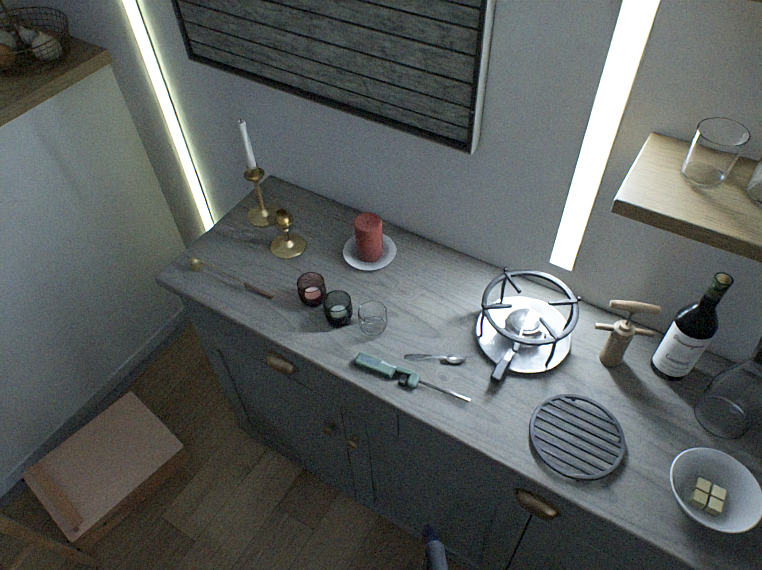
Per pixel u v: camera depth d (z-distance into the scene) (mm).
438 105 1189
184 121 1785
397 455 1487
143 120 1910
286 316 1381
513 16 1017
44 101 1670
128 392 2224
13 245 1758
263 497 2047
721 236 860
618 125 1043
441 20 1067
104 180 1943
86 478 2012
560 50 1012
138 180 2063
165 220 2250
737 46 868
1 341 1850
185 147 1874
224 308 1403
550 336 1301
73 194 1864
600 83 1009
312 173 1616
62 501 1939
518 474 1124
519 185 1256
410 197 1467
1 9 1891
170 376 2379
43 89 1629
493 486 1282
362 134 1409
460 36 1061
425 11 1065
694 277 1176
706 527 1010
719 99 930
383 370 1252
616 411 1194
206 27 1411
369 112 1308
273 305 1403
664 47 921
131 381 2371
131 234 2132
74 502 1960
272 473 2101
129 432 2117
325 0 1168
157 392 2334
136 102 1859
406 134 1332
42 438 2151
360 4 1130
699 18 870
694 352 1144
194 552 1938
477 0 997
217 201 2006
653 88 972
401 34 1125
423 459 1393
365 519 1986
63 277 1954
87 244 1984
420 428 1284
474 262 1470
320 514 2002
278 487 2067
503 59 1080
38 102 1631
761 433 1154
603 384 1234
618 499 1080
